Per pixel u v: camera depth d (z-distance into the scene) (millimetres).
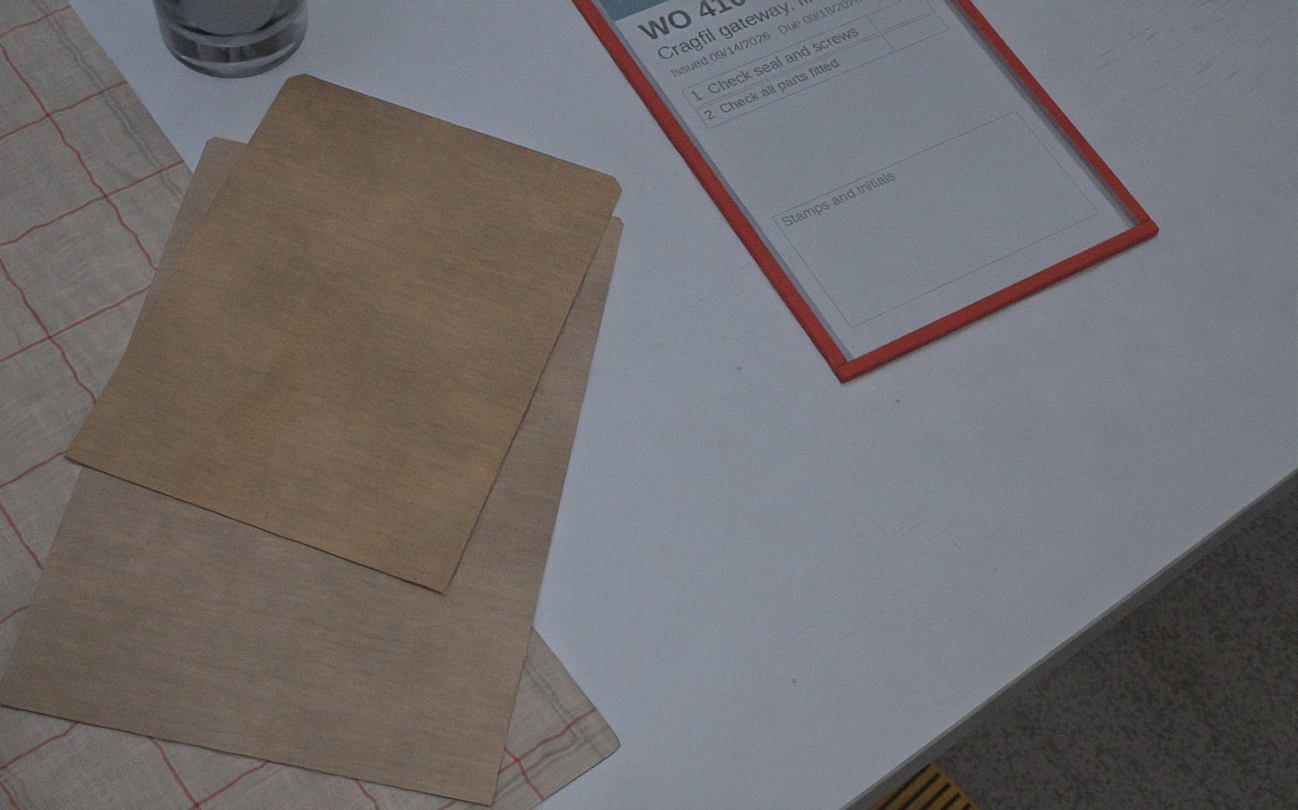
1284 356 776
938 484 733
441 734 664
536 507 713
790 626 698
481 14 835
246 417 721
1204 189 817
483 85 815
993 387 758
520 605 691
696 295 769
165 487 703
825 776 670
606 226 781
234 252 758
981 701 689
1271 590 1662
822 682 688
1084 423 752
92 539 691
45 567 685
